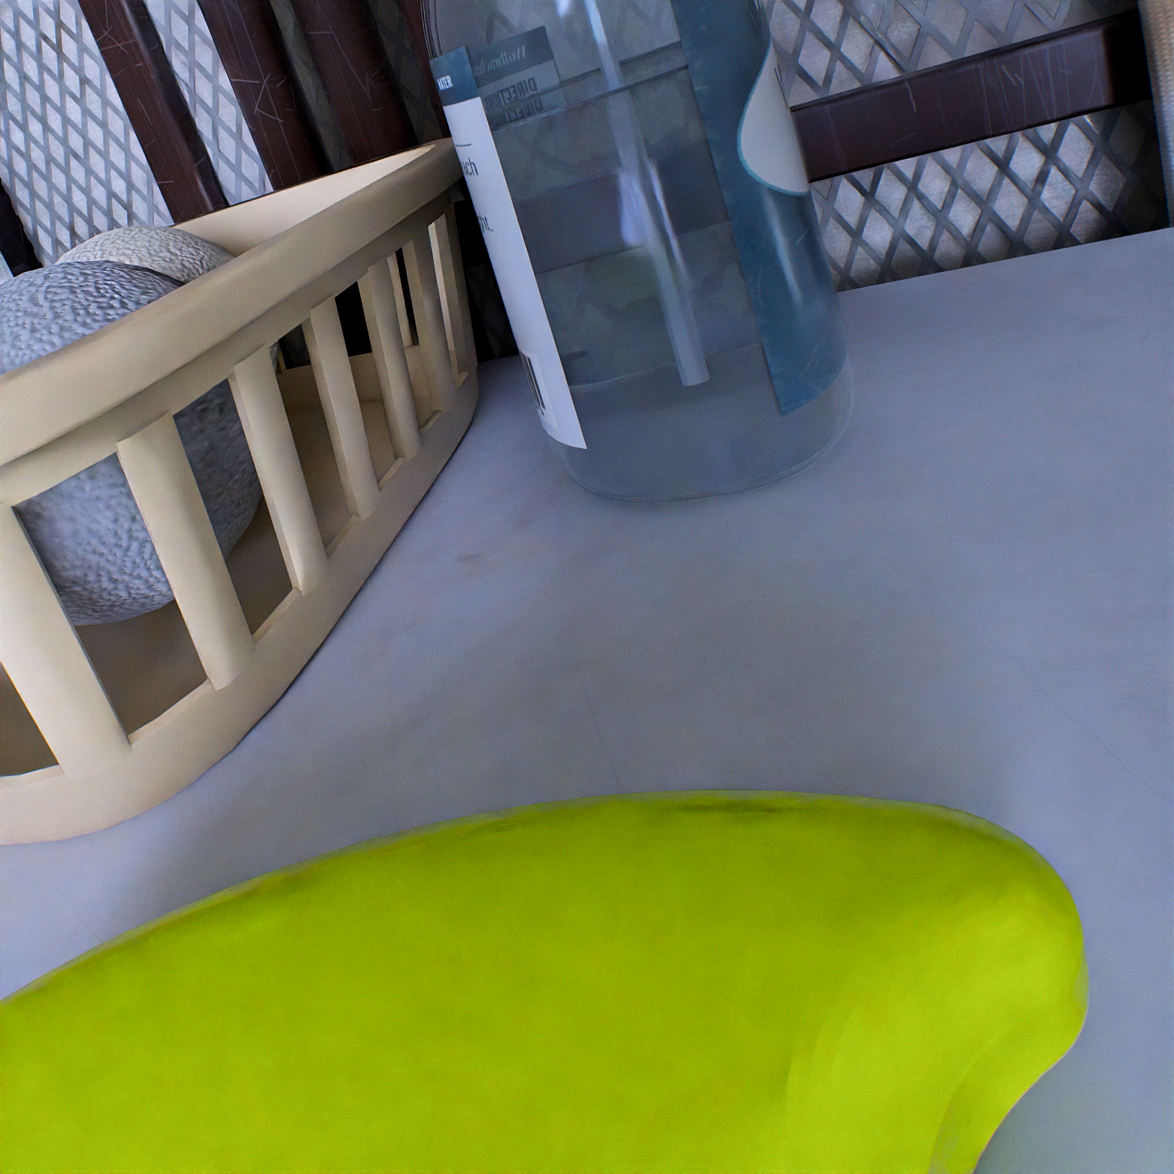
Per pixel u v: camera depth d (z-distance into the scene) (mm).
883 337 205
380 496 184
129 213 405
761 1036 59
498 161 160
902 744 102
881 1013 59
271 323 152
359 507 176
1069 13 253
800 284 156
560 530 174
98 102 390
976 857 67
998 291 209
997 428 155
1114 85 246
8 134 414
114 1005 78
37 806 131
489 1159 58
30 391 107
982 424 158
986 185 277
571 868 75
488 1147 58
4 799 132
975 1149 60
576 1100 59
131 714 158
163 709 156
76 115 397
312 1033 69
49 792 130
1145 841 83
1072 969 62
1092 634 107
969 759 98
